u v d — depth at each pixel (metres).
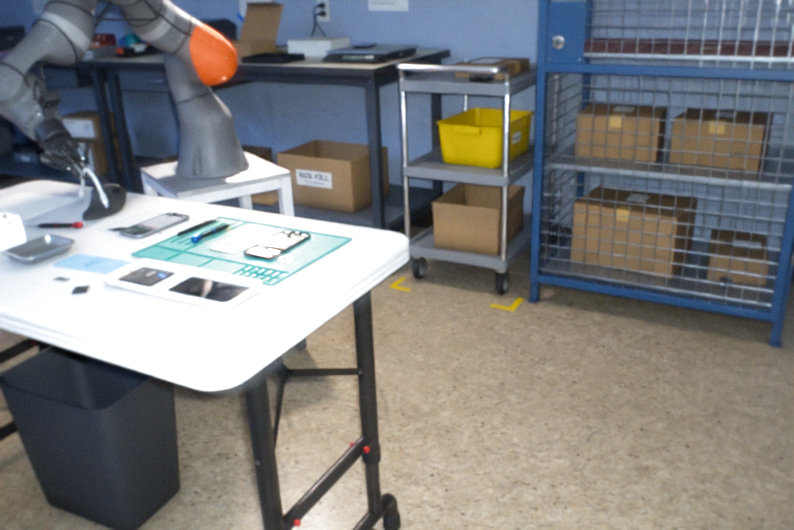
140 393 1.690
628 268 2.809
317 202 3.388
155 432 1.767
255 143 4.142
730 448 1.985
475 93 2.668
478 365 2.457
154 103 4.418
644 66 2.363
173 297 1.233
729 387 2.268
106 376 1.932
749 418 2.110
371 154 2.996
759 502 1.781
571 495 1.837
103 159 4.120
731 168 2.547
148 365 1.090
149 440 1.752
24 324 1.224
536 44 3.175
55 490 1.818
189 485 1.930
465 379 2.377
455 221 2.989
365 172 3.331
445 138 2.984
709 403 2.191
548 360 2.470
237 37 3.942
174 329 1.138
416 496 1.858
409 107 3.586
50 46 1.795
